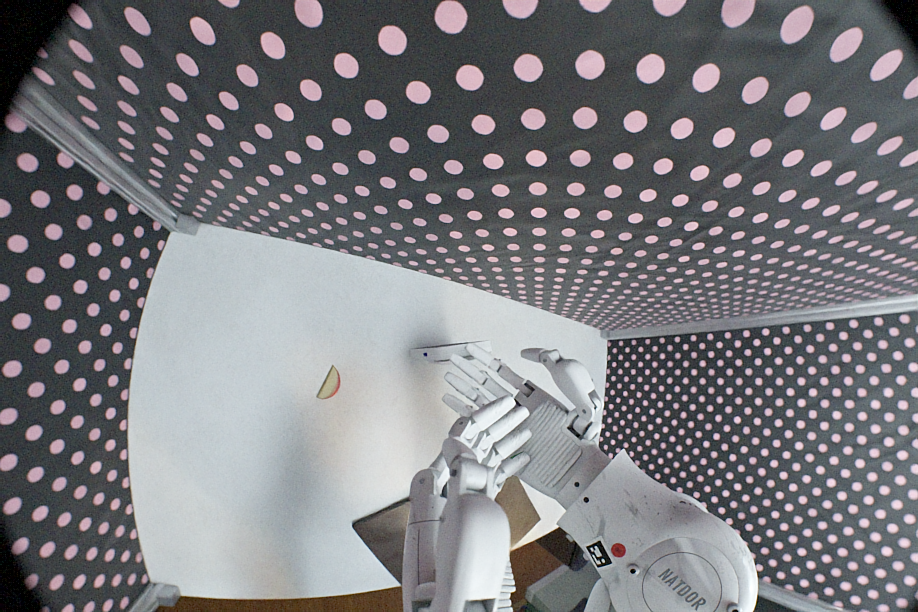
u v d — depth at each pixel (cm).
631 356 68.1
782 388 26.1
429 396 41.5
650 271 29.4
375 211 23.9
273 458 25.0
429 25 5.8
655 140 10.3
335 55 6.6
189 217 17.7
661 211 17.1
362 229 27.9
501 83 9.2
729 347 40.0
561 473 14.0
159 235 15.0
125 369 11.6
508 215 23.6
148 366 14.6
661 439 51.9
